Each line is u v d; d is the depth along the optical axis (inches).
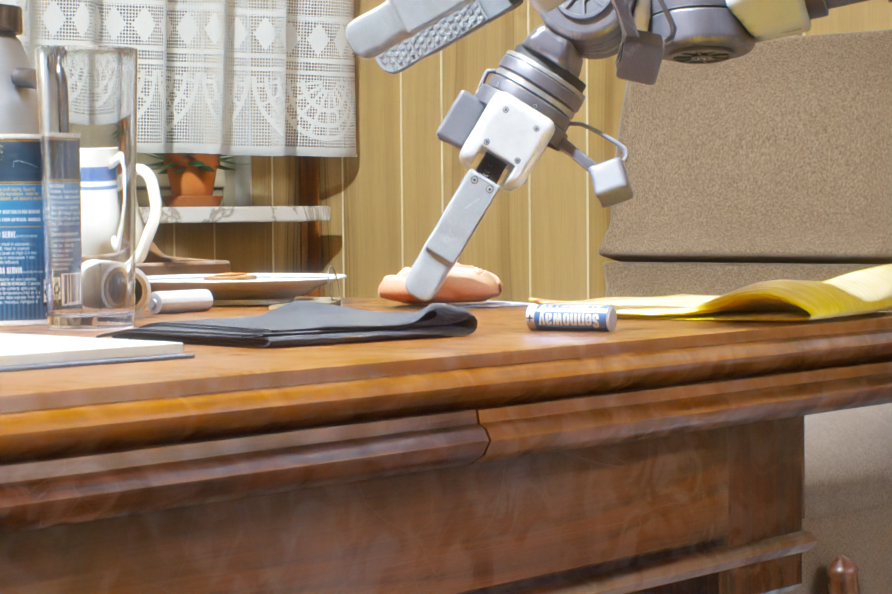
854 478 94.01
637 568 47.62
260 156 161.28
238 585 38.49
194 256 156.44
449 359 39.28
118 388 33.35
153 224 65.50
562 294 149.25
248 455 35.33
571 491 45.84
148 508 33.91
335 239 163.33
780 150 115.85
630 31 48.25
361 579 40.93
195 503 34.76
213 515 38.00
